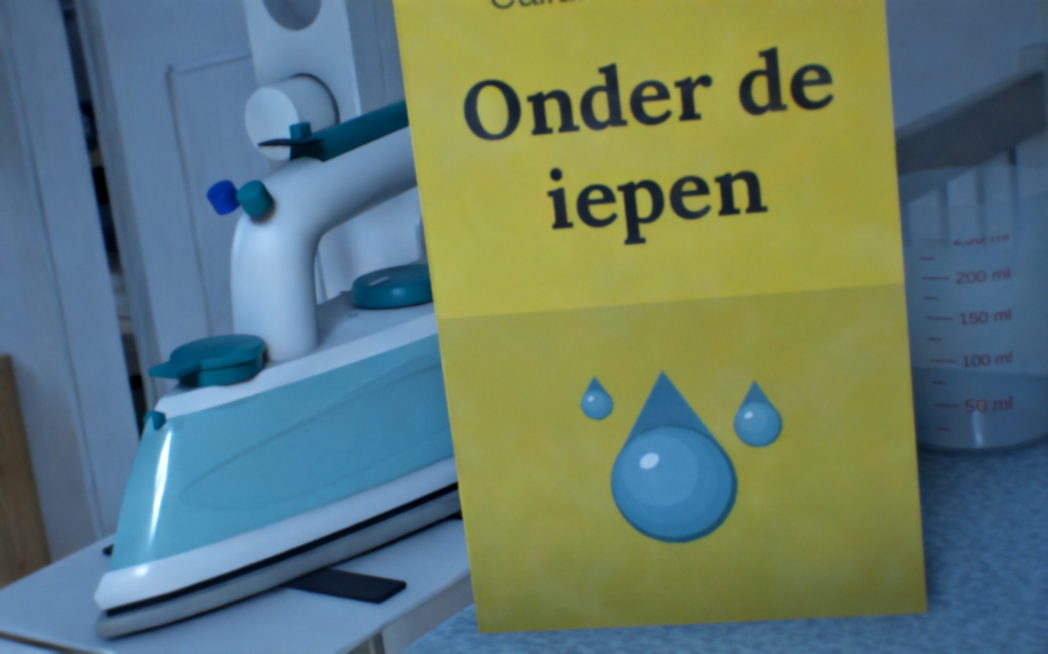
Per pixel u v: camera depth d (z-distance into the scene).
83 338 2.783
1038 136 1.694
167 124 2.866
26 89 2.673
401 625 1.021
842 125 0.513
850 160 0.515
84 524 2.840
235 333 0.678
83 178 2.768
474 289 0.542
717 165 0.521
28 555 2.897
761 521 0.547
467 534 0.563
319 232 0.681
